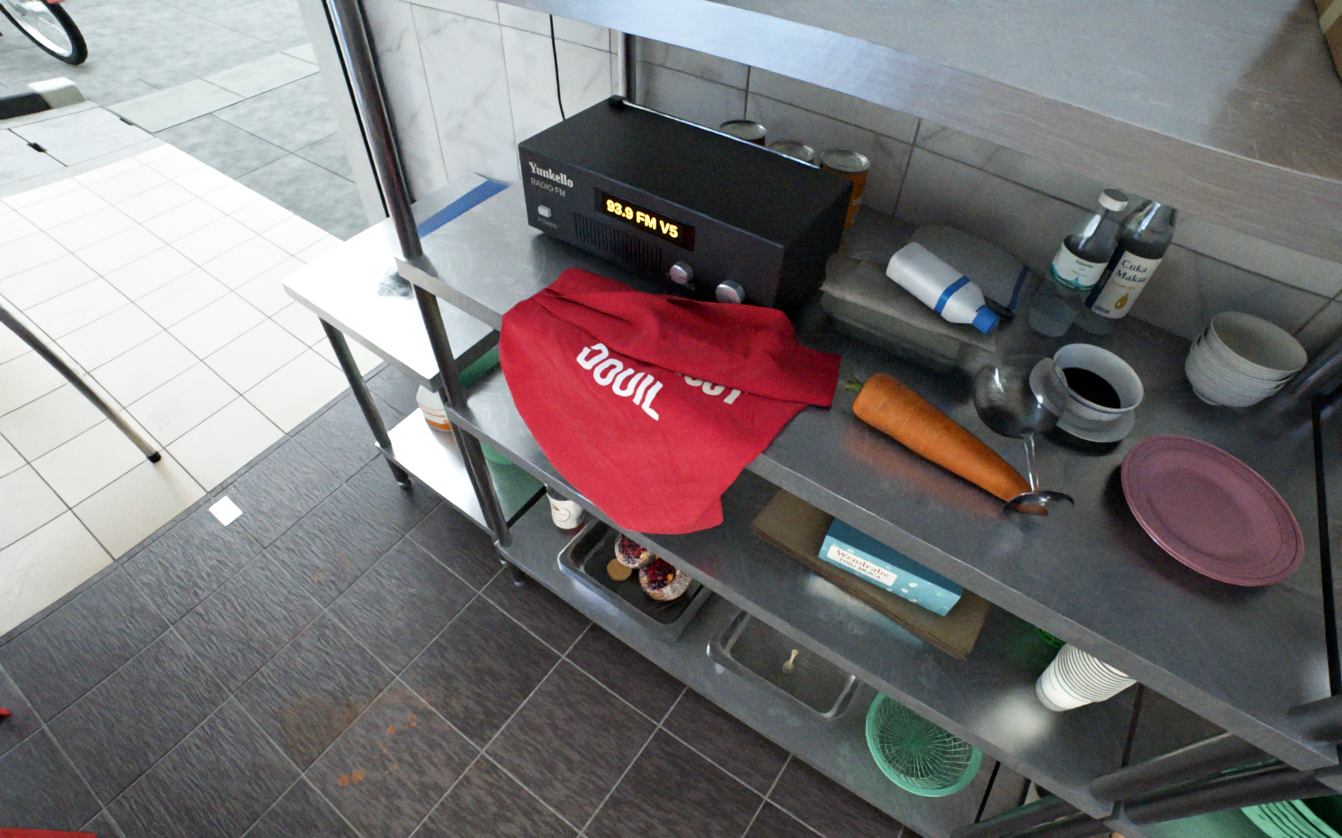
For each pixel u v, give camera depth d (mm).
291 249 2736
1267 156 313
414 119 1676
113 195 3011
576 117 939
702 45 455
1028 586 625
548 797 1399
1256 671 569
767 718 1338
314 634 1618
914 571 915
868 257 985
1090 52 410
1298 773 567
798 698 1340
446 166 1727
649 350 793
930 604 937
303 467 1970
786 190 818
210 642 1580
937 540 659
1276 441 770
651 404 773
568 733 1499
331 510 1873
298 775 1390
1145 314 928
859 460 725
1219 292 847
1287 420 796
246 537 1793
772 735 1315
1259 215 323
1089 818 843
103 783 1357
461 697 1540
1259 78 396
